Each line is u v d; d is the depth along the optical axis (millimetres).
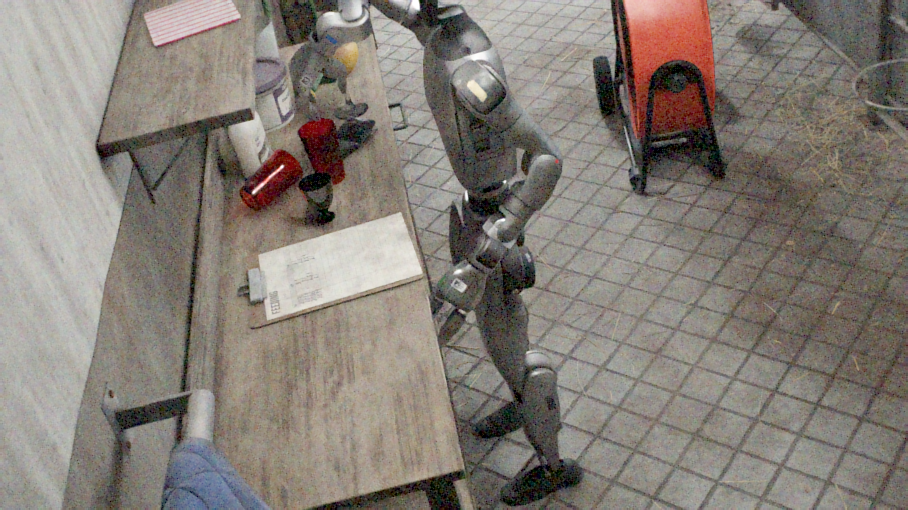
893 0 3149
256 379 1712
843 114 3540
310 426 1599
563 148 3716
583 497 2473
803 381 2626
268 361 1742
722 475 2444
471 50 1900
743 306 2887
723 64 3970
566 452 2594
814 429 2499
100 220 1430
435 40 1963
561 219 3380
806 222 3123
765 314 2845
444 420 1553
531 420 2348
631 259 3147
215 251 1980
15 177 1174
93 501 1159
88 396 1222
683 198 3340
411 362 1670
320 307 1826
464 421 2748
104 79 1618
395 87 4356
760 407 2586
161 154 1846
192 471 1141
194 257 1898
